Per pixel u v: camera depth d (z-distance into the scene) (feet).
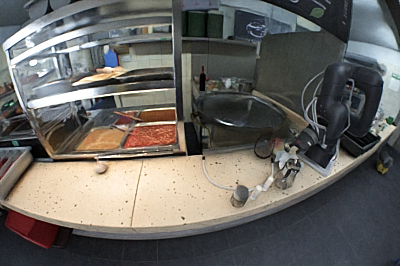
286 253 2.282
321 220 2.843
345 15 0.935
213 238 2.853
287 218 3.159
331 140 1.092
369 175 3.864
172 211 1.134
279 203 1.312
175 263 2.261
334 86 0.942
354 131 1.032
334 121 1.011
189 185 1.414
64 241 1.562
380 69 1.982
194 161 1.750
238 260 2.324
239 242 2.728
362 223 2.177
